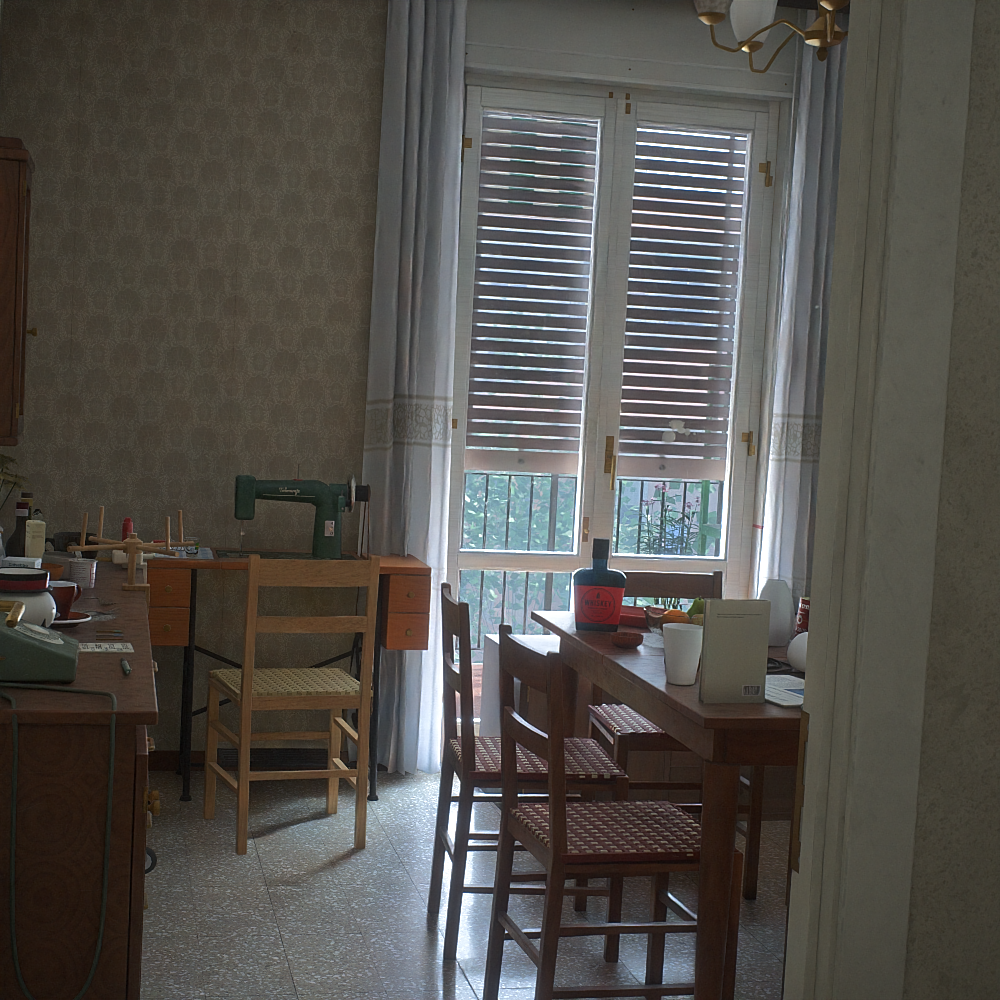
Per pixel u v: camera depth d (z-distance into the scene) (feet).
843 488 5.235
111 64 18.188
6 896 8.350
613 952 13.403
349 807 17.758
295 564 15.714
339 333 18.959
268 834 16.568
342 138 18.786
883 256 5.108
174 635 17.389
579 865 11.022
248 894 14.655
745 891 15.266
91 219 18.277
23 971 8.399
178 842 16.127
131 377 18.507
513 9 19.040
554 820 10.974
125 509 18.611
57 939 8.422
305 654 19.178
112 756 8.341
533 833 11.532
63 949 8.432
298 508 19.023
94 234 18.297
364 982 12.692
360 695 16.210
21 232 14.939
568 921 14.386
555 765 10.943
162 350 18.554
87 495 18.510
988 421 5.229
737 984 13.076
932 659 5.255
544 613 14.854
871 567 5.142
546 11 19.123
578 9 19.200
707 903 10.925
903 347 5.105
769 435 20.168
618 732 15.004
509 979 12.919
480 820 17.517
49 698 8.568
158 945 13.256
